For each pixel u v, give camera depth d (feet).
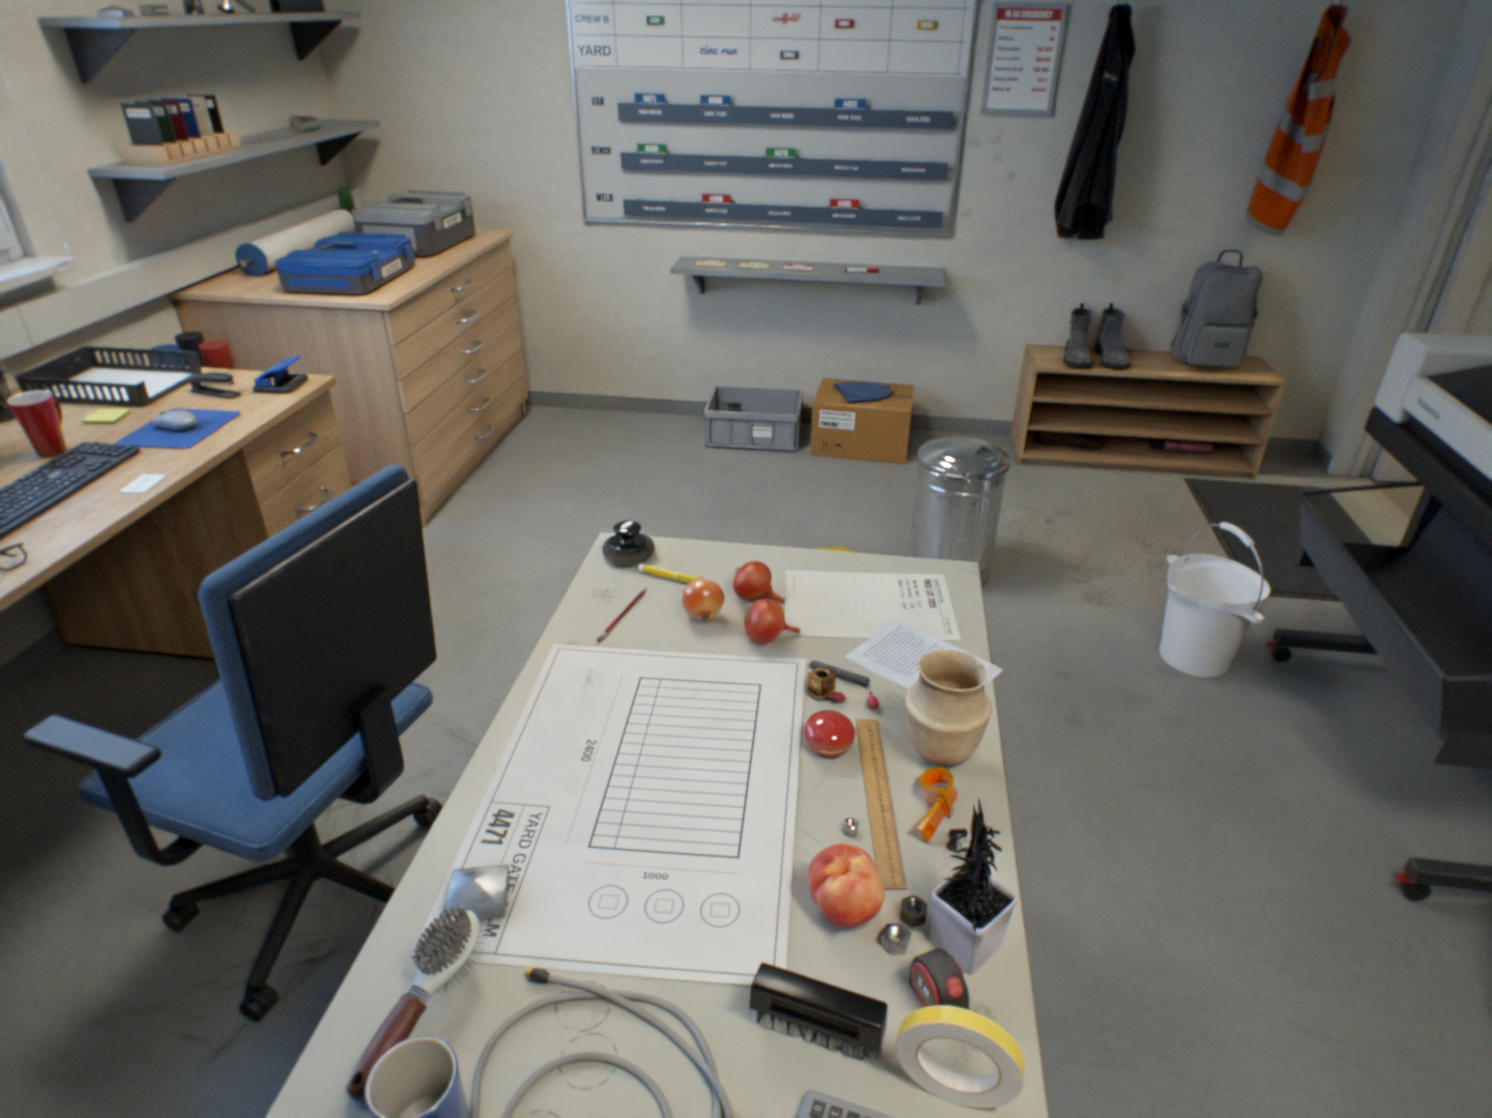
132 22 8.330
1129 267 12.334
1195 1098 5.469
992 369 13.276
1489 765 6.219
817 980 3.161
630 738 4.489
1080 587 10.207
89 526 6.196
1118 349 12.273
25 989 5.978
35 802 7.347
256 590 4.326
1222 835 7.196
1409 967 6.229
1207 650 8.691
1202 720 8.343
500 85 12.259
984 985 3.391
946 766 4.354
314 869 6.370
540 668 4.950
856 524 11.366
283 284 9.955
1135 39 11.041
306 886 6.272
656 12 11.547
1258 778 7.728
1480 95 10.313
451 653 9.061
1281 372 12.750
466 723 8.197
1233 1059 5.673
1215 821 7.318
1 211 8.125
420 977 3.253
